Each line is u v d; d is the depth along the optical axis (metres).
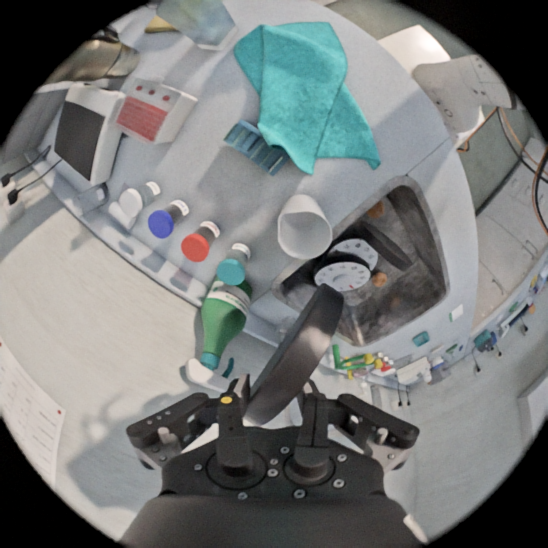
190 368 0.220
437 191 0.206
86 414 0.102
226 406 0.079
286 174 0.242
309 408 0.072
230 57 0.102
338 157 0.212
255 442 0.052
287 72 0.122
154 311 0.312
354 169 0.222
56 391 0.076
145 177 0.239
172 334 0.315
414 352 0.632
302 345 0.115
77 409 0.094
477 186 0.644
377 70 0.092
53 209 0.165
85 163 0.140
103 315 0.221
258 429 0.063
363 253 0.492
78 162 0.133
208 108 0.167
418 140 0.158
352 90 0.132
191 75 0.117
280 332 0.426
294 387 0.106
